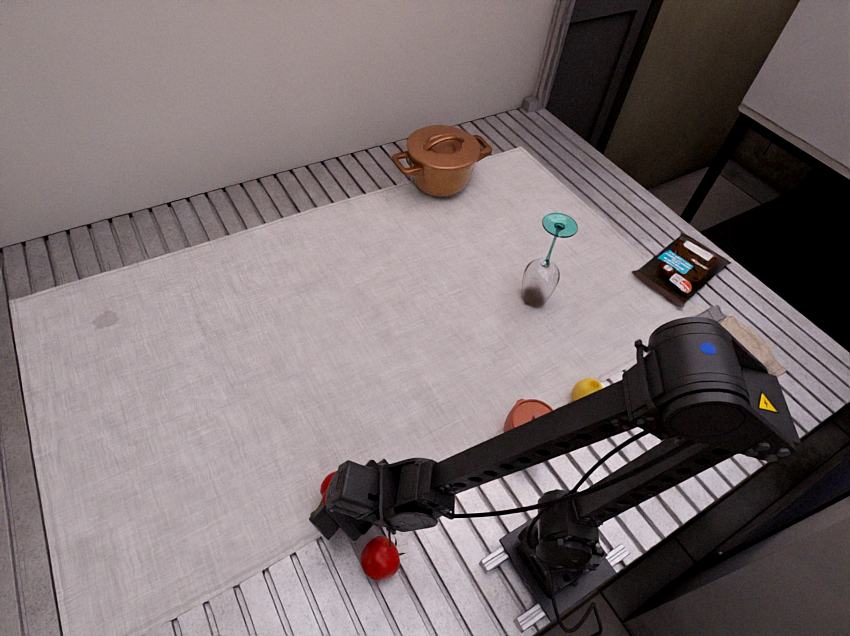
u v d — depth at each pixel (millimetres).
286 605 822
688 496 981
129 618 795
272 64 1254
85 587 816
